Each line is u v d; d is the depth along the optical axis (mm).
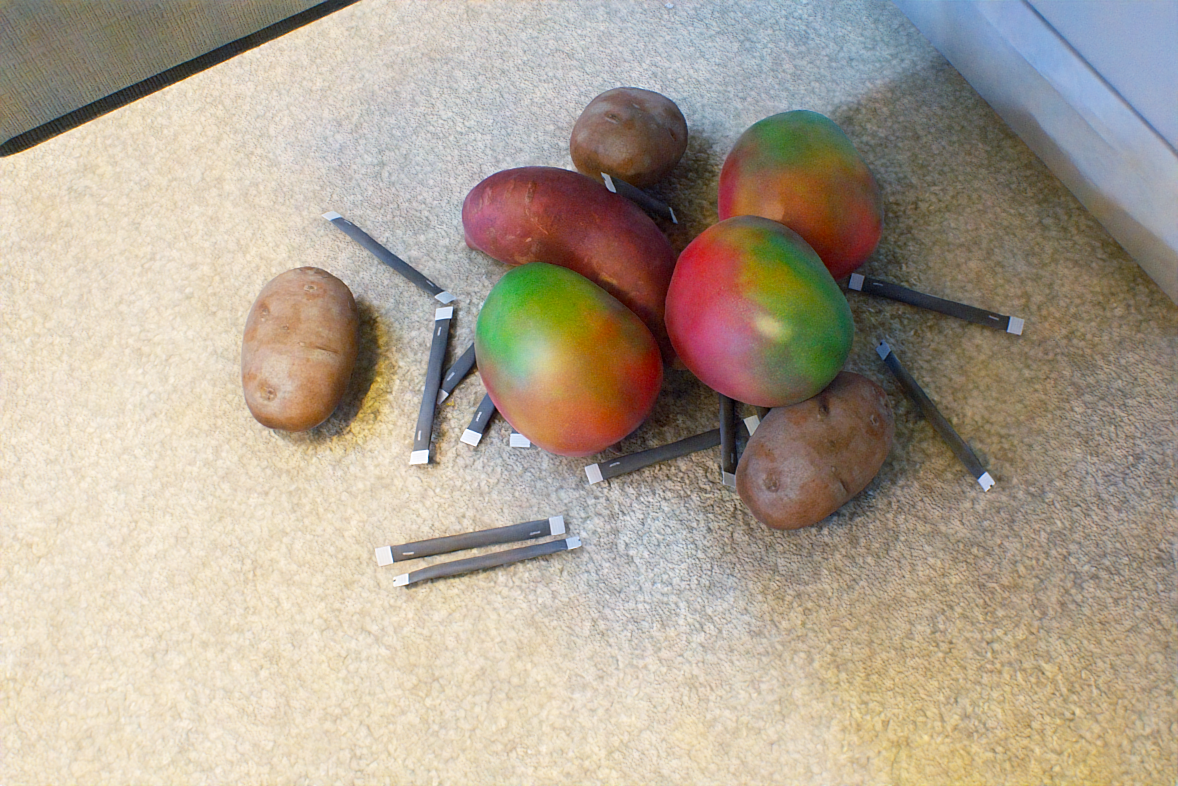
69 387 765
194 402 759
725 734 666
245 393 718
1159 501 720
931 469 732
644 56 873
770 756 661
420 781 658
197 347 776
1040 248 797
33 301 793
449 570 699
